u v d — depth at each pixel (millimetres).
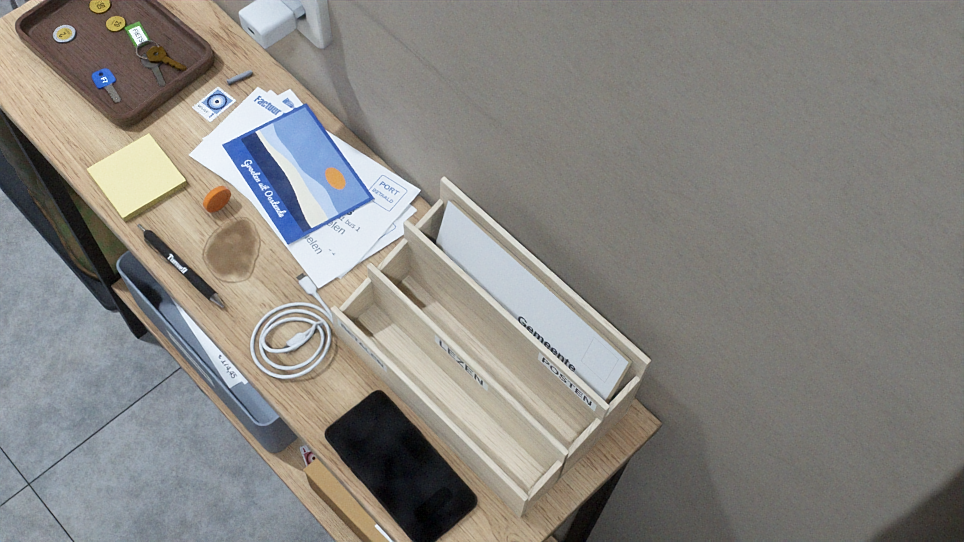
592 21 735
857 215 653
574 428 1037
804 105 627
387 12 965
